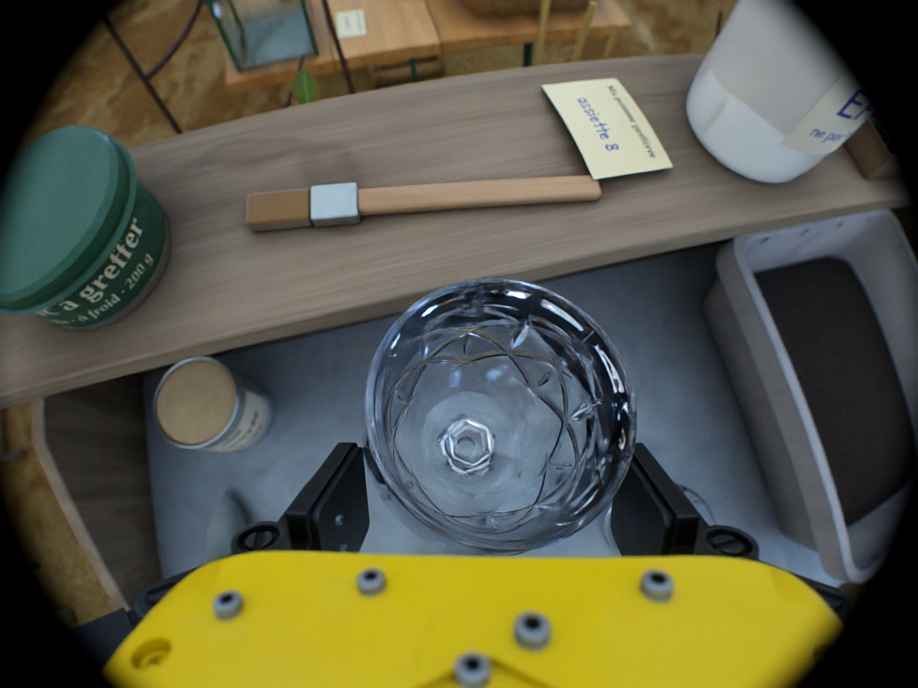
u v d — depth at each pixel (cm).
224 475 47.4
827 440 46.1
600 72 25.1
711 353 53.8
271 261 20.6
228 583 5.6
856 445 46.1
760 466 49.7
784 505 45.6
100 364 18.8
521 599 5.2
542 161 22.8
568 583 5.5
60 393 35.6
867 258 51.8
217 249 20.7
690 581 5.3
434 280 20.6
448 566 5.9
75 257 14.8
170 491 46.5
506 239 21.4
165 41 172.8
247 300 20.0
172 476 47.0
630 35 181.7
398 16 74.9
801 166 20.9
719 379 52.9
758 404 47.1
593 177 21.7
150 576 41.6
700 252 58.0
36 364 18.6
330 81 165.9
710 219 22.3
